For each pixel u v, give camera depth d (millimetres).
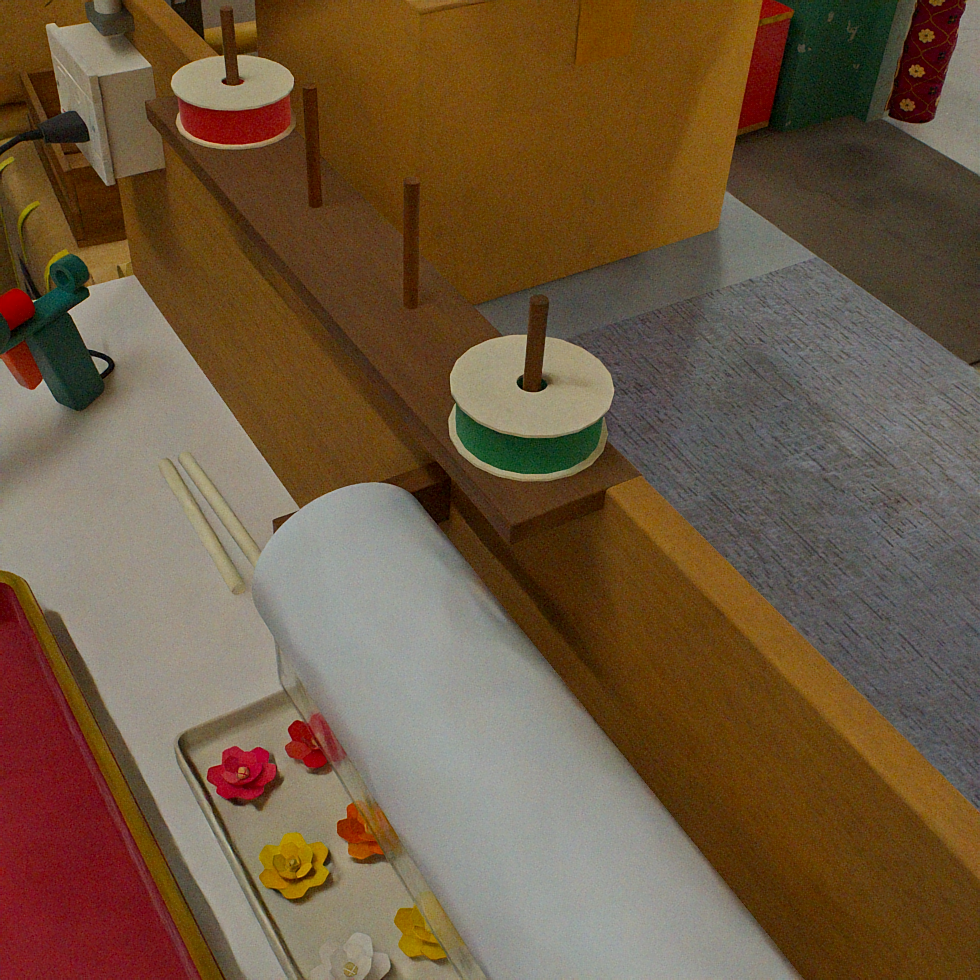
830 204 2883
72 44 923
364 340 613
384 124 884
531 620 656
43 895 705
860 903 480
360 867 735
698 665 526
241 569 907
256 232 682
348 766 785
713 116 993
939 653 737
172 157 941
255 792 757
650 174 993
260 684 832
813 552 793
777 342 958
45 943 685
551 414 538
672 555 518
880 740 454
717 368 930
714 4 922
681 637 530
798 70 3029
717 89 977
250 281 877
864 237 2784
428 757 526
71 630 857
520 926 479
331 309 631
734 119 1008
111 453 991
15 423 1010
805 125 3163
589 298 993
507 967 483
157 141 949
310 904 716
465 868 502
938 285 2656
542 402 544
